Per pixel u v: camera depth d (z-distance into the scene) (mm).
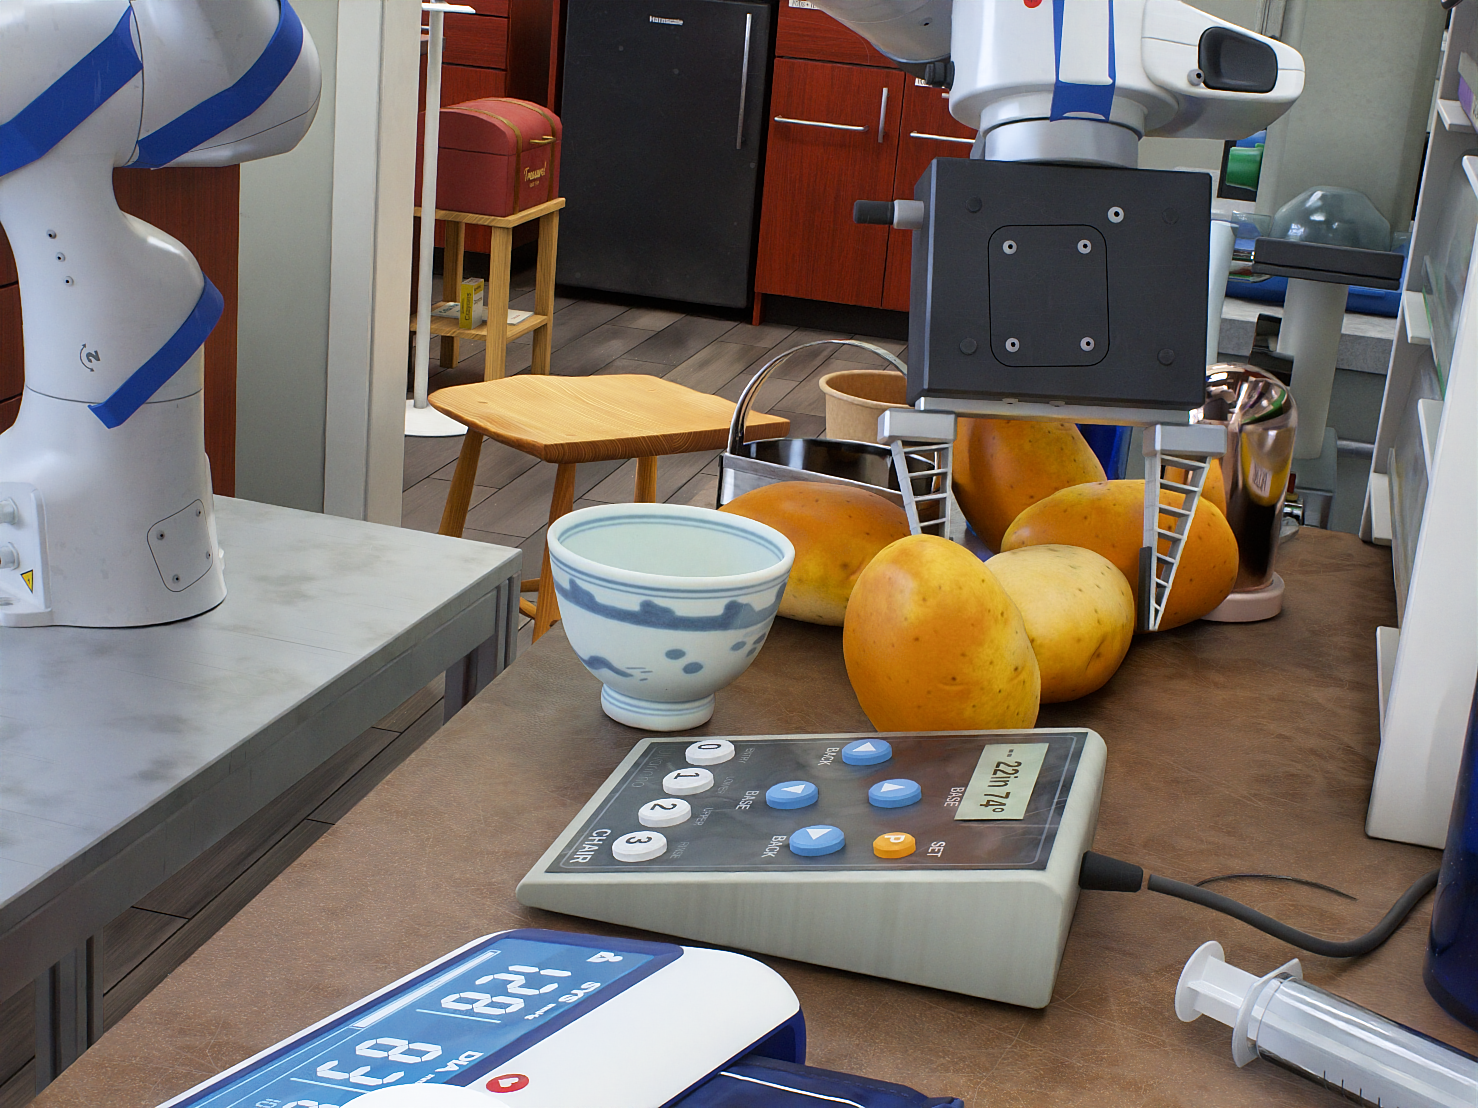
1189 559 902
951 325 830
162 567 1403
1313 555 1067
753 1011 543
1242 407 935
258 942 617
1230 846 733
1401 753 737
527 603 3020
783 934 624
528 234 6318
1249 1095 582
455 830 696
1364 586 1025
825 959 623
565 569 762
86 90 1294
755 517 890
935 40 946
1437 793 738
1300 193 1313
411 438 4556
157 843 1171
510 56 5954
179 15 1288
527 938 598
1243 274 1422
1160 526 899
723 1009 538
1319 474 1403
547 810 716
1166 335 835
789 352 973
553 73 5882
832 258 5802
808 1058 582
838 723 809
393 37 2972
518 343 5484
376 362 3089
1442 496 711
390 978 604
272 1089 514
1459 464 707
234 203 2628
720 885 625
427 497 4166
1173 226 838
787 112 5728
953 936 611
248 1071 527
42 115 1283
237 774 1246
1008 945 607
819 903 619
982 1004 617
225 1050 562
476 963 583
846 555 874
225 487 2722
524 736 773
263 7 1334
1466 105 925
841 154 5721
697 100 5790
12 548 1400
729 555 819
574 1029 527
